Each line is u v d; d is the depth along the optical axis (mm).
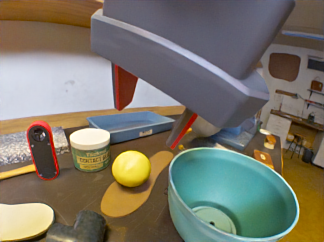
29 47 312
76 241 99
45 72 382
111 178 264
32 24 288
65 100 467
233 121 61
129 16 52
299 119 2322
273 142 496
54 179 221
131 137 451
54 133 365
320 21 1039
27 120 356
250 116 61
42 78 381
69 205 177
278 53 2633
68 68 438
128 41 59
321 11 852
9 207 116
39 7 217
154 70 62
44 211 142
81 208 179
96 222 132
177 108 914
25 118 350
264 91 52
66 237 99
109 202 200
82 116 505
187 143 485
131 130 439
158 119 658
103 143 270
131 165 216
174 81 60
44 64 370
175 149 429
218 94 52
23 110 360
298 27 1526
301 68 2278
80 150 248
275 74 2809
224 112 55
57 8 247
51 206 163
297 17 1294
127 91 121
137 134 466
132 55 63
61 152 307
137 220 180
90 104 547
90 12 302
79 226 117
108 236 146
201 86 54
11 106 324
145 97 746
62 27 365
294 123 2600
